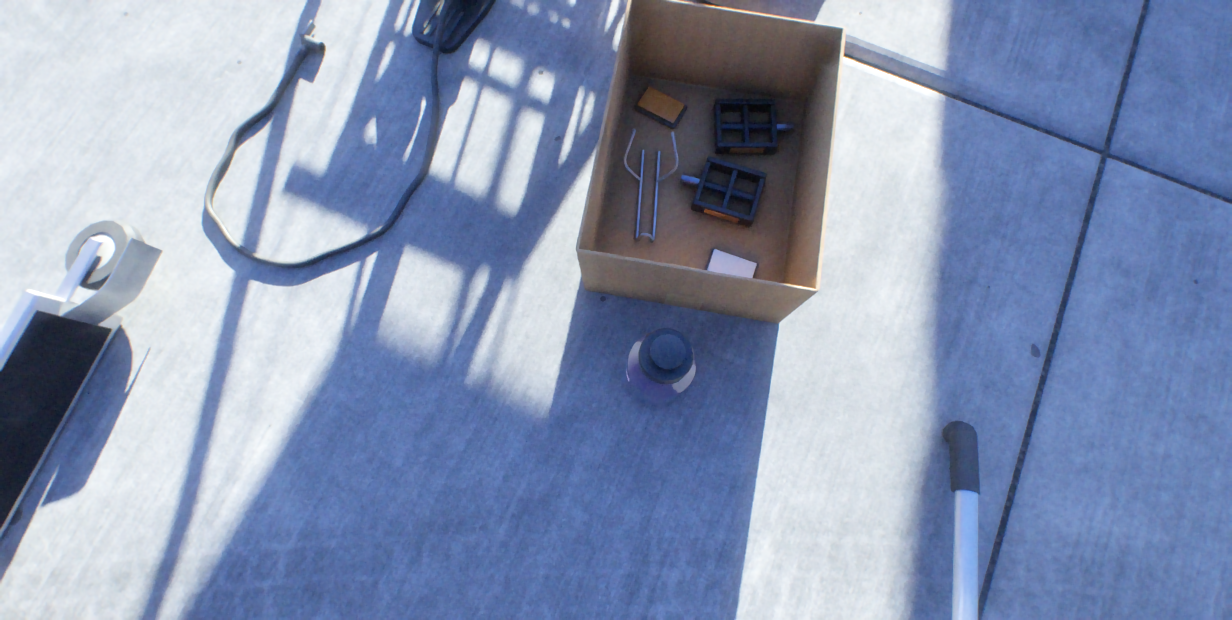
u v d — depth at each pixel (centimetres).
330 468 67.9
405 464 68.1
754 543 66.6
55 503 66.5
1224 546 67.3
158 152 77.2
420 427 69.2
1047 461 69.4
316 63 80.8
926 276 74.7
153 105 78.9
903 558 66.5
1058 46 83.3
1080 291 75.0
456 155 77.8
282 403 69.6
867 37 83.2
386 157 77.6
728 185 74.4
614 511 67.2
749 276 72.4
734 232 75.0
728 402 70.4
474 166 77.4
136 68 80.2
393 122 78.8
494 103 79.7
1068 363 72.4
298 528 66.3
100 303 65.9
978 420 70.4
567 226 75.6
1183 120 80.7
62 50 80.7
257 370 70.5
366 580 65.1
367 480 67.6
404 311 72.5
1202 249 76.2
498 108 79.6
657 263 58.7
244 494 67.1
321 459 68.1
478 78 80.6
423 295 73.1
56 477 67.2
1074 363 72.3
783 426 69.9
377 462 68.1
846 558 66.4
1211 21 84.7
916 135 79.5
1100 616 65.3
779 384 71.1
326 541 66.0
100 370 70.2
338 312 72.4
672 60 76.0
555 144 78.4
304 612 64.2
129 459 67.8
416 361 71.1
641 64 77.9
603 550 66.2
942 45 83.1
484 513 67.0
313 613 64.2
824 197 61.1
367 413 69.5
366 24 82.5
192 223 74.9
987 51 82.9
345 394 70.0
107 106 78.7
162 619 63.8
